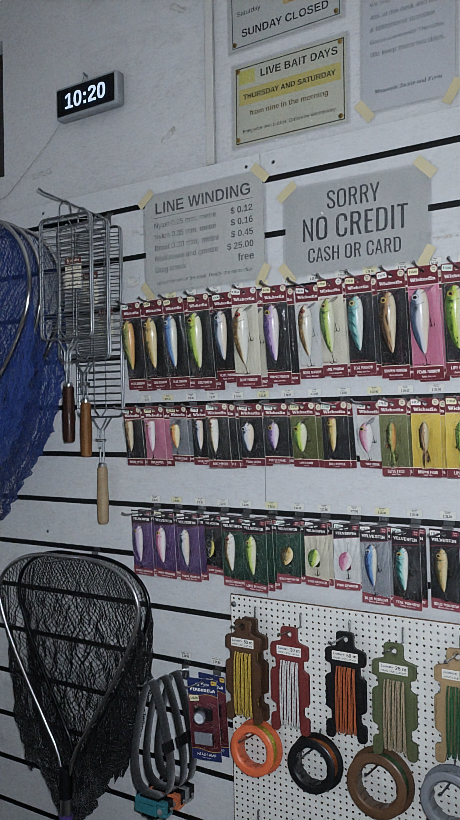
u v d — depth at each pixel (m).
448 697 1.227
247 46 1.502
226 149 1.532
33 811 1.818
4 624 1.706
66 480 1.753
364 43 1.367
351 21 1.382
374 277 1.346
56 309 1.601
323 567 1.360
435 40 1.297
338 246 1.375
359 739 1.312
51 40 1.800
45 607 1.744
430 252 1.281
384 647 1.260
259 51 1.488
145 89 1.645
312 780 1.355
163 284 1.594
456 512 1.262
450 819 1.216
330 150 1.384
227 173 1.507
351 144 1.362
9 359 1.634
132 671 1.538
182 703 1.512
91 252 1.529
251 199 1.475
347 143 1.366
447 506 1.271
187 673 1.565
